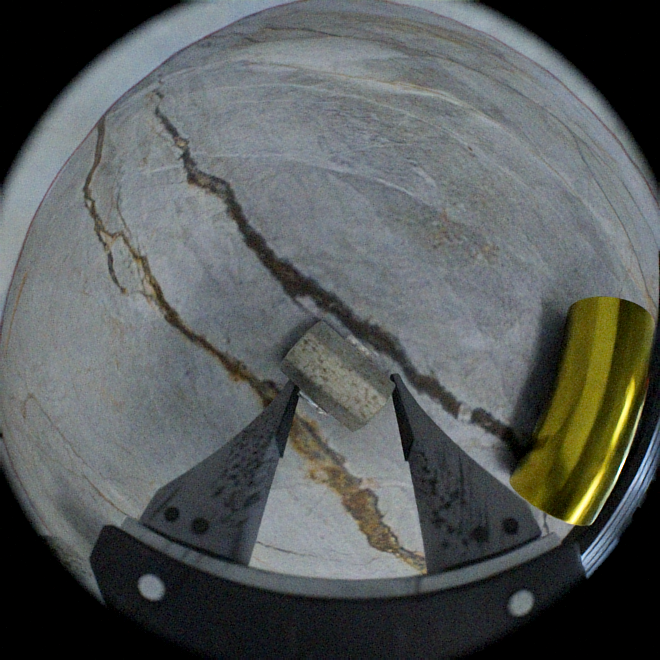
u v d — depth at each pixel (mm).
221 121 149
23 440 146
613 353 65
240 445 70
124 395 137
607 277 123
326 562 122
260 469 62
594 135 132
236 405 132
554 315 125
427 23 160
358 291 133
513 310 128
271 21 174
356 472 126
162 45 144
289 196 139
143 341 138
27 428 146
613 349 65
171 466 132
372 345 131
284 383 132
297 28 165
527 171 133
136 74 158
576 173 131
